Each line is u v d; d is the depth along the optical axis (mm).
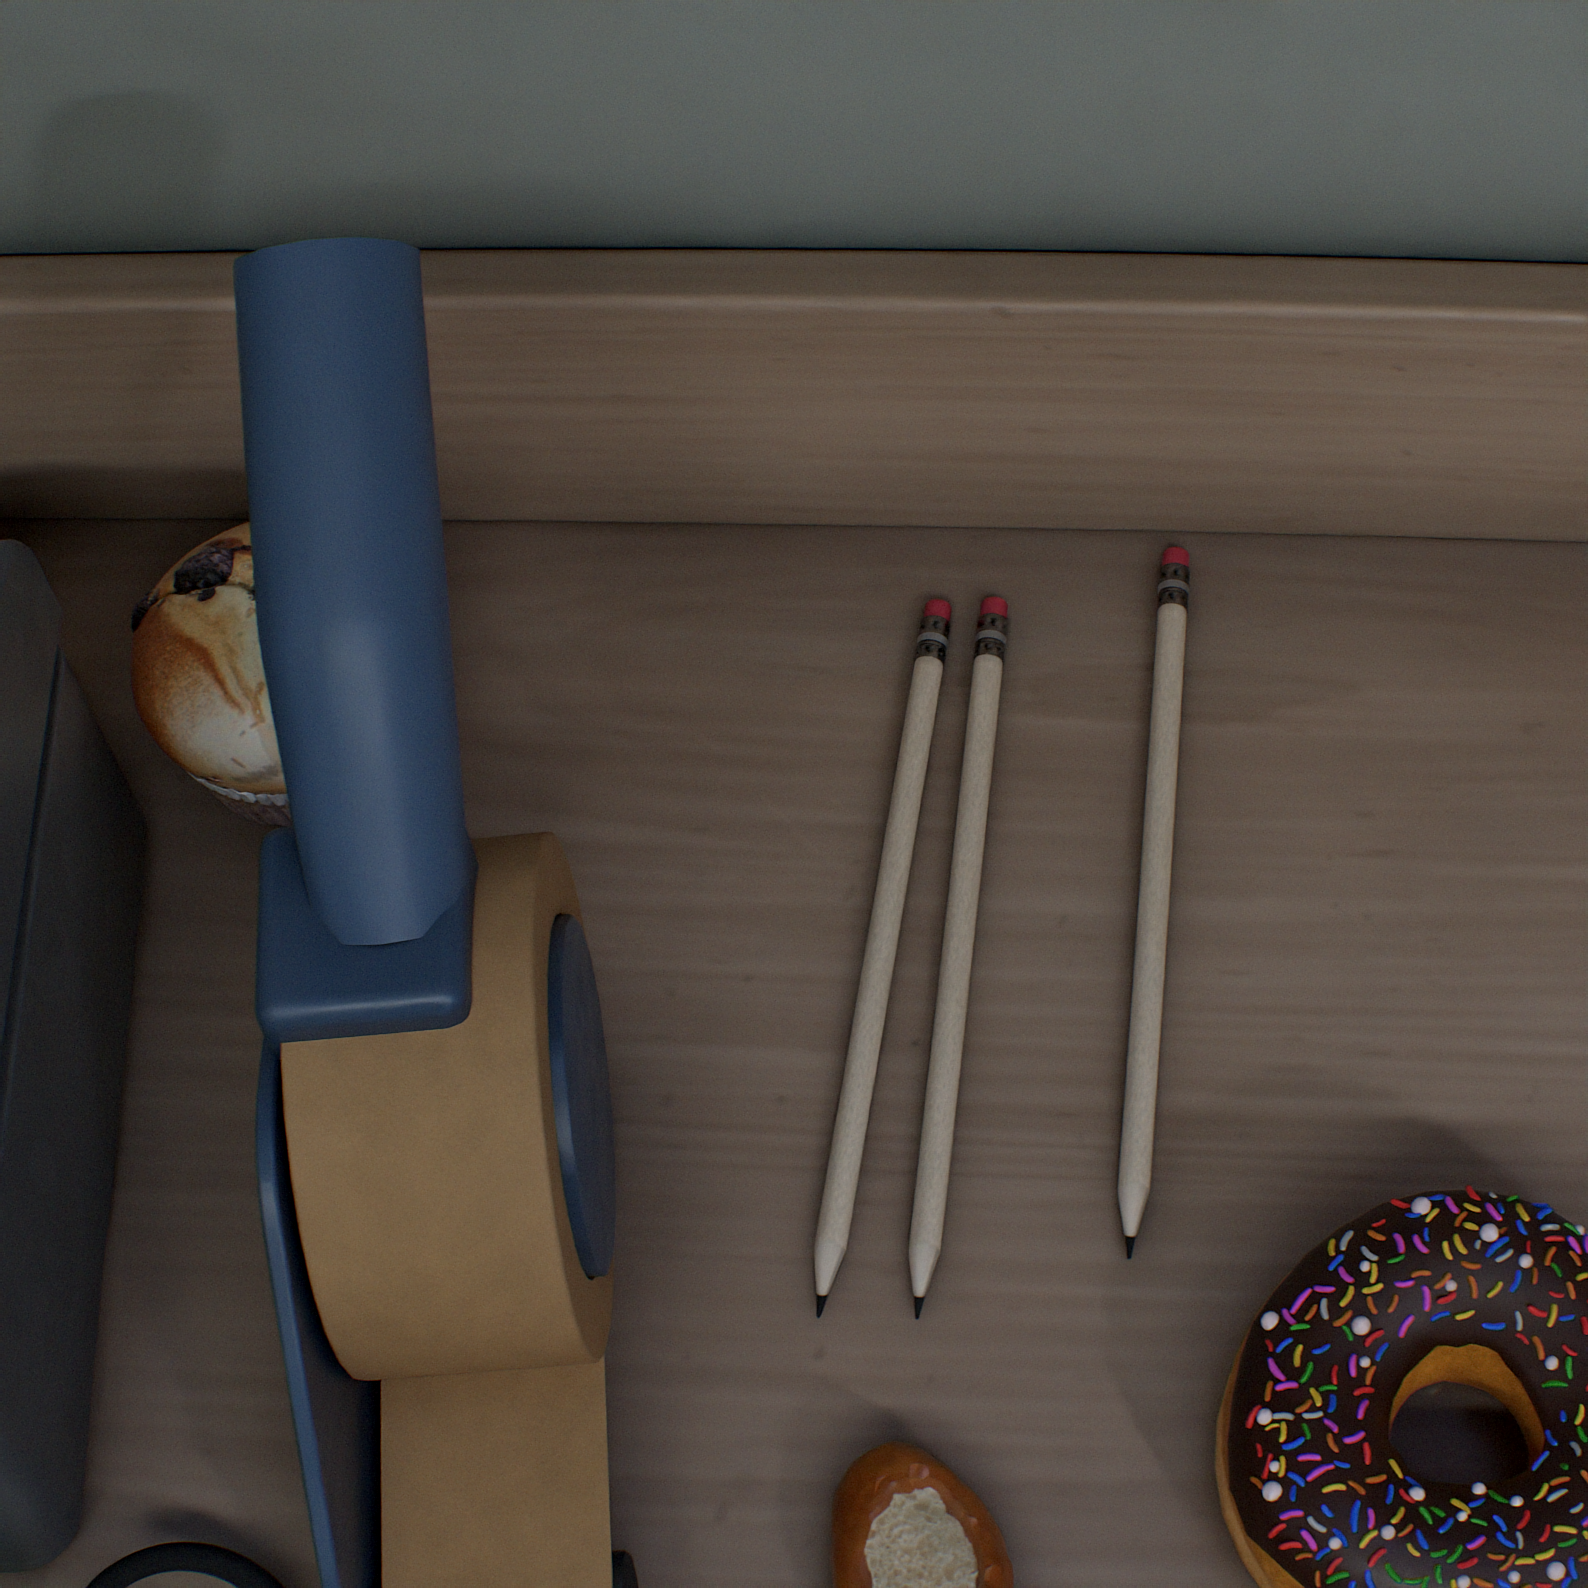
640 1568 682
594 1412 665
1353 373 745
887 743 783
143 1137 744
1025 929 754
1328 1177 716
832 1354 704
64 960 701
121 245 772
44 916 688
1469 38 677
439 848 610
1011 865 763
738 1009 749
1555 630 785
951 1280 710
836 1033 744
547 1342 631
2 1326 643
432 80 714
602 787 783
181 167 746
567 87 714
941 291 739
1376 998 737
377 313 599
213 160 743
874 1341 704
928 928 756
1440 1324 652
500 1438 663
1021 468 788
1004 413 770
